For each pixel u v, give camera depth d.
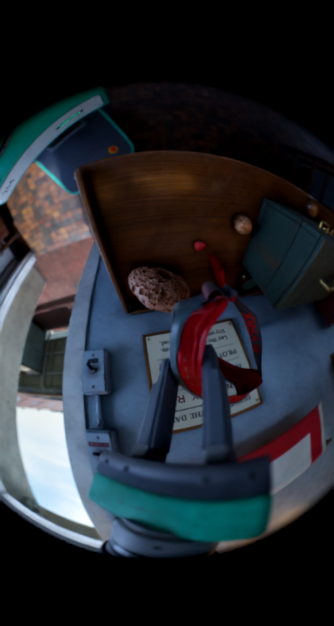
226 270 0.377
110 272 0.283
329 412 0.179
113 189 0.170
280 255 0.211
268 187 0.164
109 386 0.300
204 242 0.293
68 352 0.364
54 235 0.890
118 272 0.328
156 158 0.133
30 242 0.838
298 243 0.157
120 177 0.154
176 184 0.178
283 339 0.351
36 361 1.588
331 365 0.264
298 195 0.155
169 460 0.219
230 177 0.162
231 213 0.231
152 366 0.335
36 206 0.613
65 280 1.326
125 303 0.380
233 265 0.363
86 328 0.406
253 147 0.398
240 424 0.248
